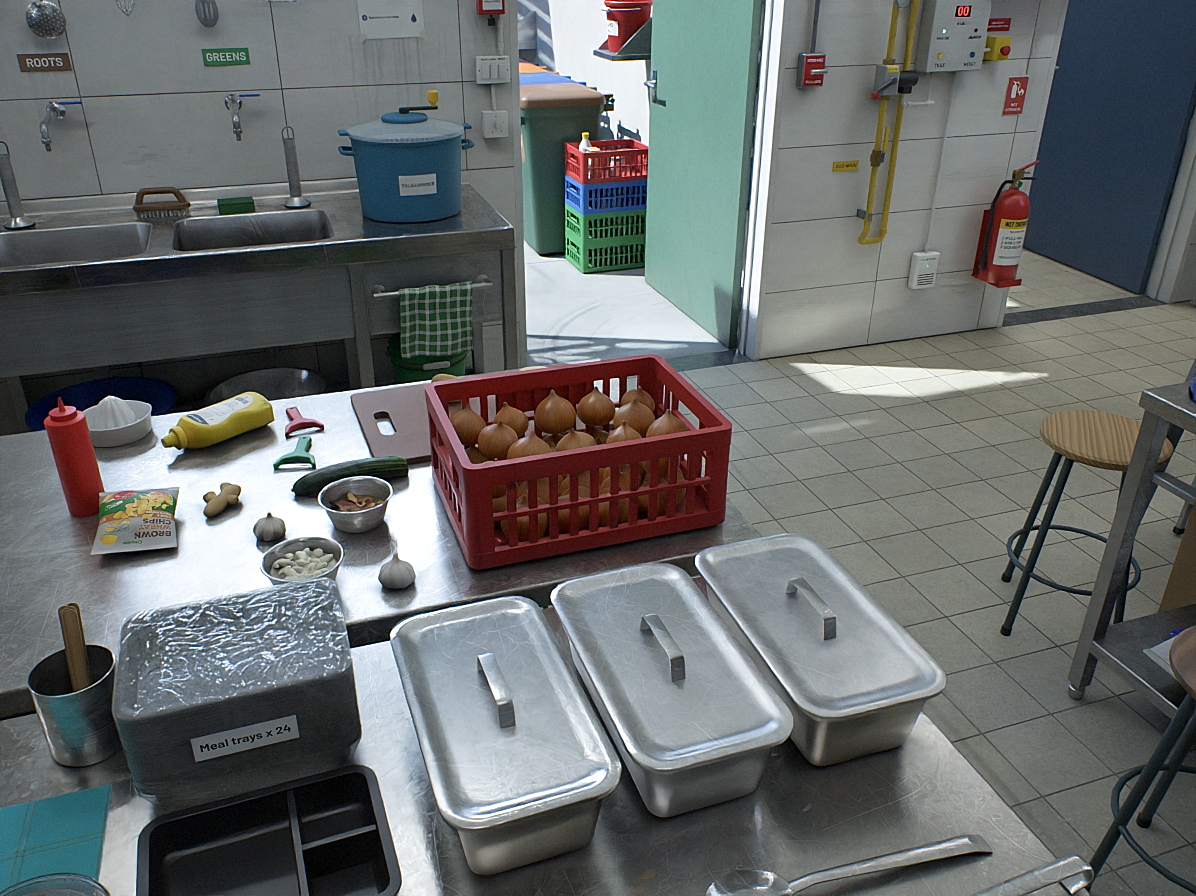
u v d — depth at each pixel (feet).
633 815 3.314
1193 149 15.509
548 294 16.709
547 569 4.591
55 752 3.476
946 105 13.346
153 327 9.203
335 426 5.908
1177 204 15.920
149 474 5.378
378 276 9.694
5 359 8.901
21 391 10.615
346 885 3.055
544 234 18.402
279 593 3.634
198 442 5.555
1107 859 6.545
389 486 4.958
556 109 17.311
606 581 3.954
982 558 9.695
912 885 3.075
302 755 3.359
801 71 12.315
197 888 3.043
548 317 15.711
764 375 13.684
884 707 3.316
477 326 12.028
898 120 13.055
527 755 3.118
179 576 4.529
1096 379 13.608
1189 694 5.539
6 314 8.742
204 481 5.312
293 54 10.454
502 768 3.069
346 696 3.333
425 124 9.854
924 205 13.935
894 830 3.263
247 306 9.405
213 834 3.187
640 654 3.557
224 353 11.590
